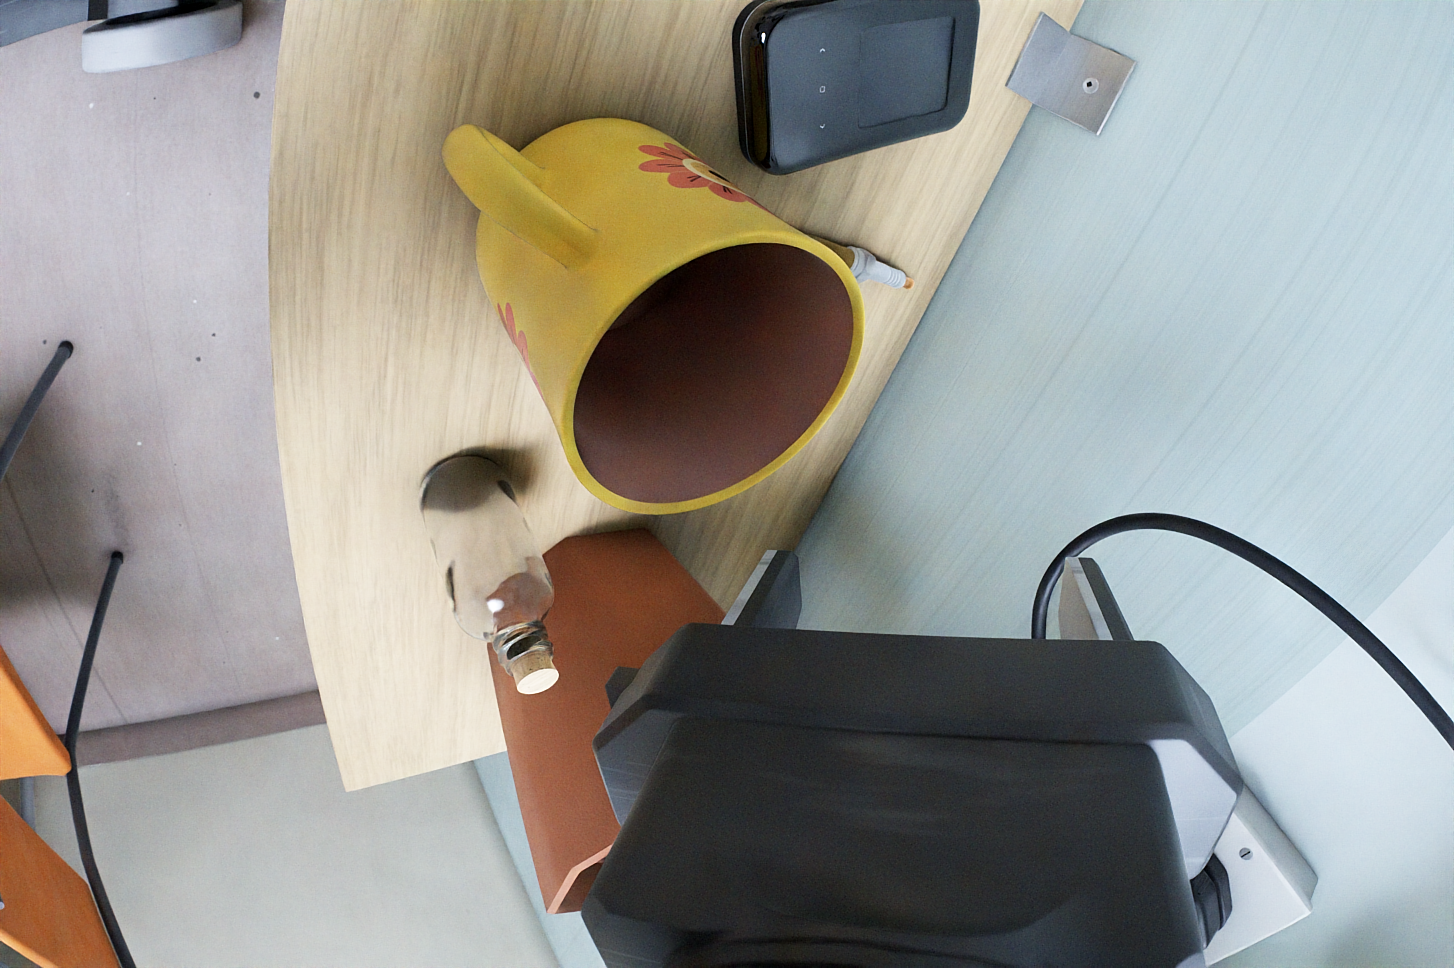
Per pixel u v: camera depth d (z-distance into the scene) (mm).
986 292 331
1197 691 107
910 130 246
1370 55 161
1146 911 67
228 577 1148
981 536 353
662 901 79
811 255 168
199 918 1002
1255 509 238
